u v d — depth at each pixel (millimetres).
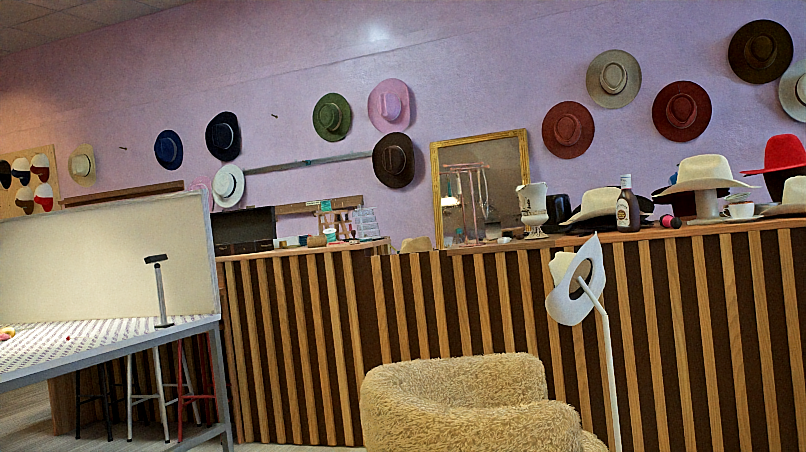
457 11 4707
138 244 3351
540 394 2122
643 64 4259
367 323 3188
